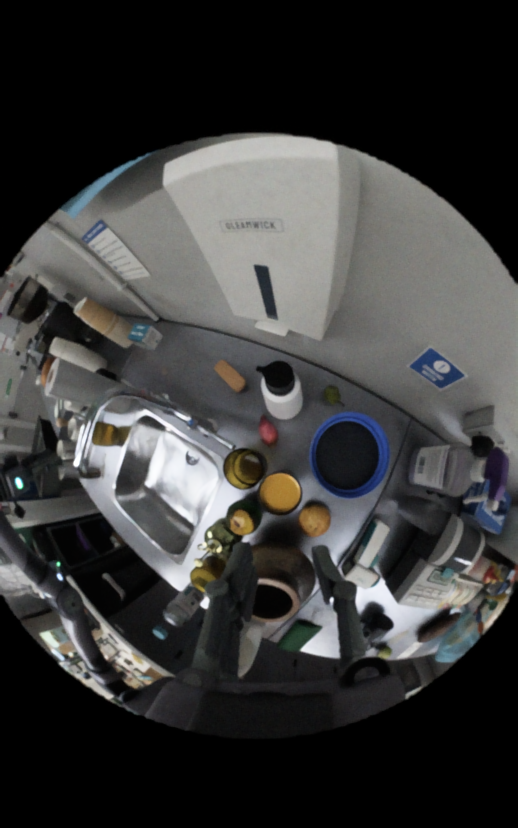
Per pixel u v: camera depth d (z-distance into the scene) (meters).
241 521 0.332
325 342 0.323
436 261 0.064
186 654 0.642
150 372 0.512
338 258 0.083
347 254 0.101
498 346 0.068
